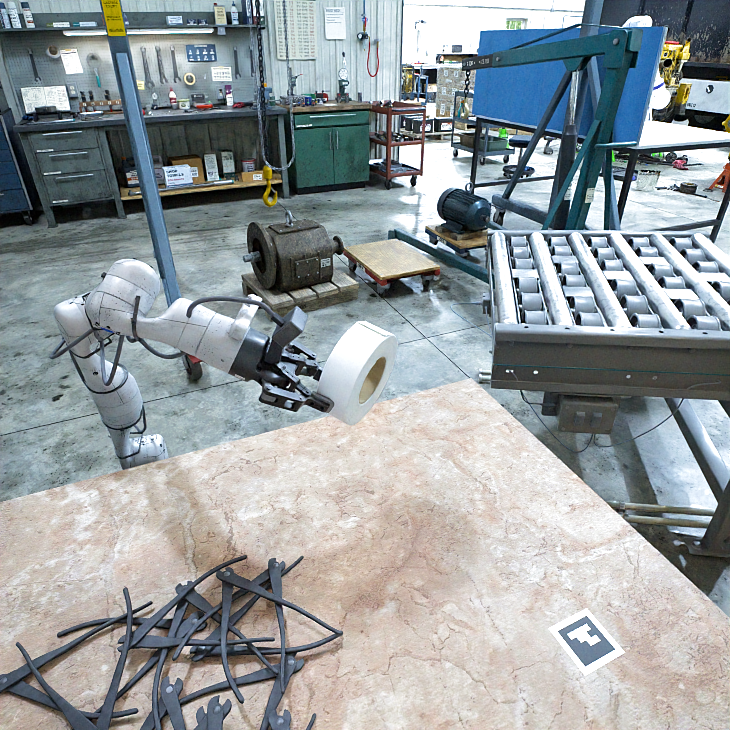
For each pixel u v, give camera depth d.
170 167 5.090
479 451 1.004
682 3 8.016
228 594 0.717
